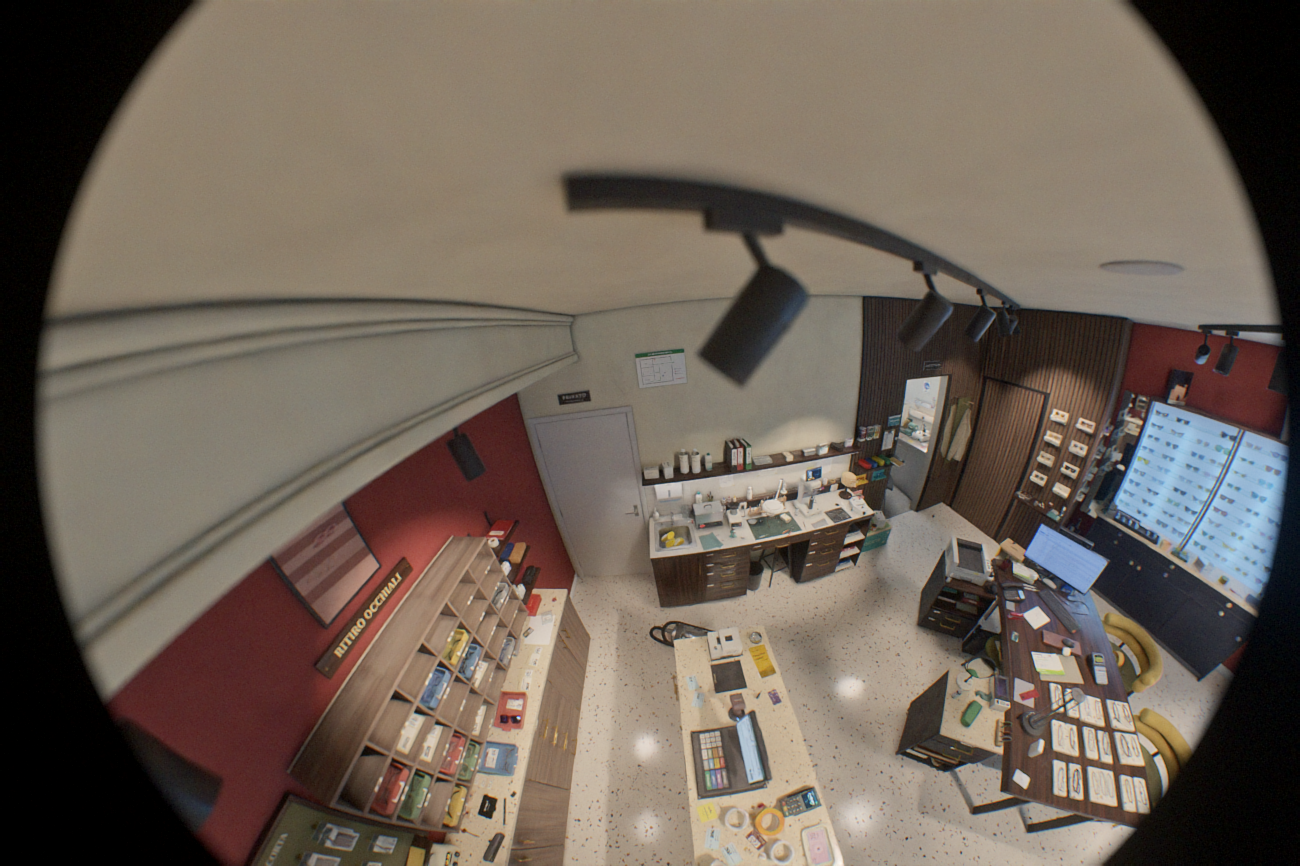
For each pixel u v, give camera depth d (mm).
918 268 533
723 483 2737
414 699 528
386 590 759
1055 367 1373
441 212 235
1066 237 181
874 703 1264
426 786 351
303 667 316
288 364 256
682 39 87
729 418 2528
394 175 141
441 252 346
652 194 276
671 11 67
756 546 2317
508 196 253
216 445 129
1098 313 777
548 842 533
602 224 409
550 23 65
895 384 2458
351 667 476
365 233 201
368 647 578
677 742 1351
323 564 526
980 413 2434
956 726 590
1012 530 1890
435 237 290
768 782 651
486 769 688
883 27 52
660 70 113
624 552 3005
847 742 1070
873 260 720
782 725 902
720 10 65
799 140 192
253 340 181
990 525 2223
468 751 638
